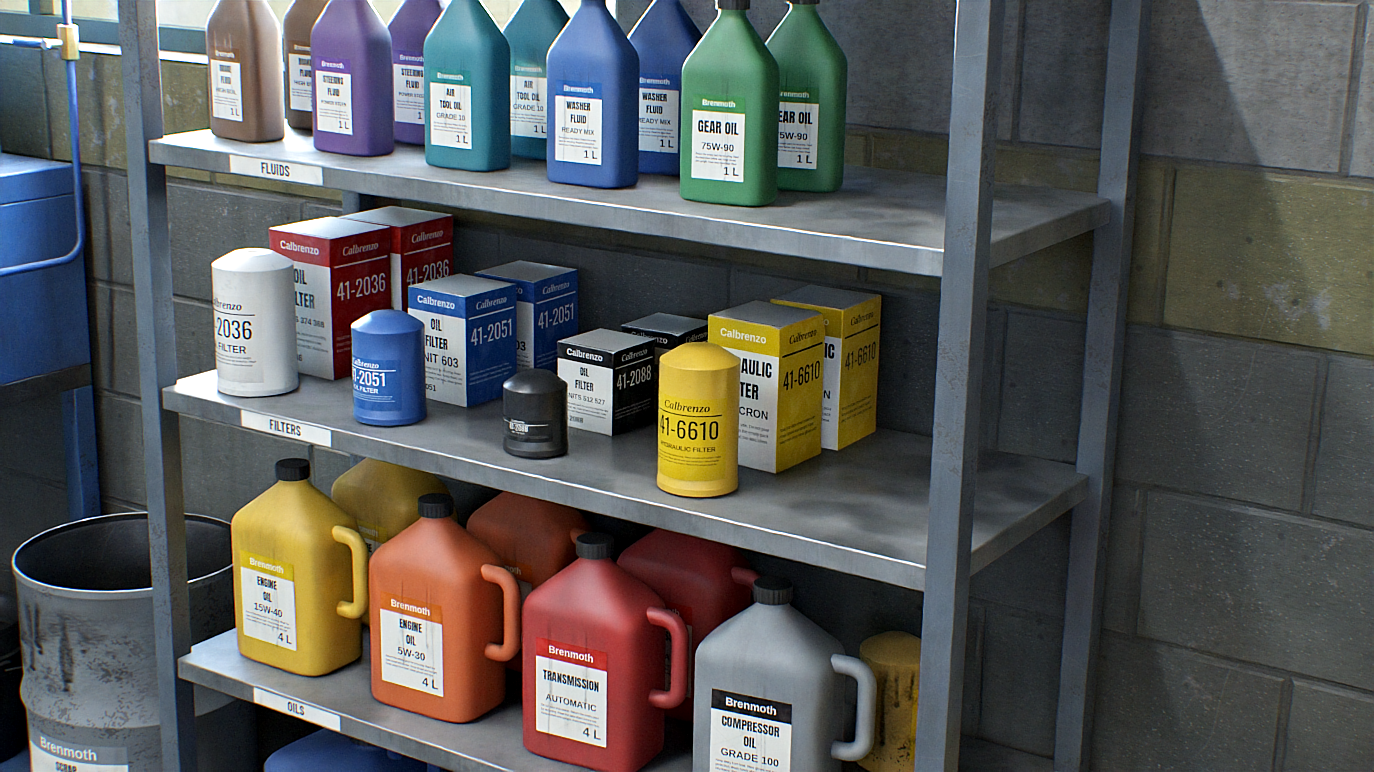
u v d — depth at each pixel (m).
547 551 2.653
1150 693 2.426
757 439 2.334
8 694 3.446
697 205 2.162
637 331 2.564
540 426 2.355
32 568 3.095
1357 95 2.135
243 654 2.755
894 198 2.231
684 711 2.575
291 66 2.654
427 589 2.524
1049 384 2.411
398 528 2.793
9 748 3.478
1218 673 2.371
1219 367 2.286
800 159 2.247
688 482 2.229
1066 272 2.366
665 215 2.123
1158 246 2.295
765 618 2.273
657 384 2.565
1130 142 2.233
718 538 2.178
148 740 2.962
